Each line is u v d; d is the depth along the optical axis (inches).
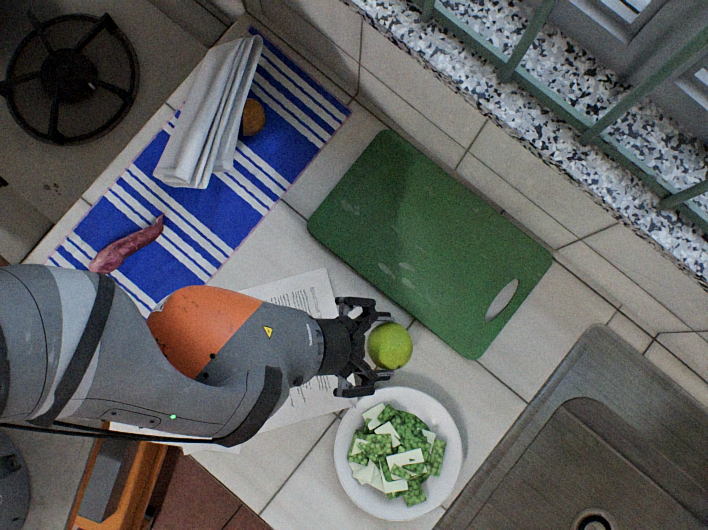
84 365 19.93
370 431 35.70
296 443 36.44
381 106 38.07
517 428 36.42
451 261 37.29
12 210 43.66
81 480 38.98
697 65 24.29
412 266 37.25
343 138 38.62
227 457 36.35
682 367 37.00
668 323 34.99
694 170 26.93
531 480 43.09
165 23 41.22
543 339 37.18
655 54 24.72
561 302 37.44
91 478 54.47
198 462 36.44
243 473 36.24
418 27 27.67
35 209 43.67
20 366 18.59
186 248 37.76
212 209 38.05
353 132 38.67
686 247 26.53
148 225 37.93
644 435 36.44
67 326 19.82
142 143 38.56
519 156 30.60
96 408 21.57
